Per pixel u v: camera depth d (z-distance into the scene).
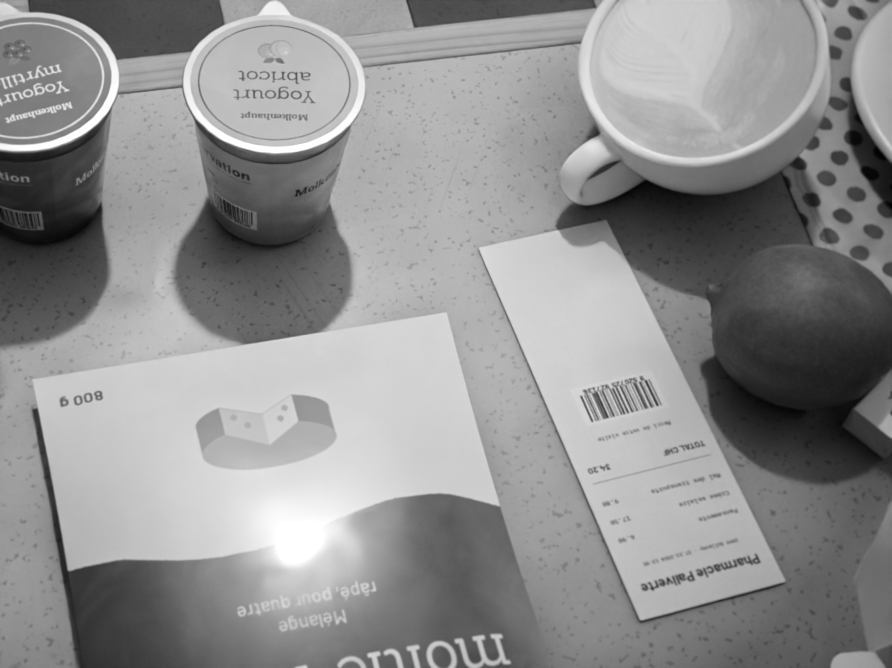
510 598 0.596
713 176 0.679
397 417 0.633
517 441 0.652
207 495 0.609
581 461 0.646
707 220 0.721
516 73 0.769
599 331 0.683
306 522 0.602
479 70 0.769
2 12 0.677
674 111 0.687
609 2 0.714
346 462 0.619
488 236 0.712
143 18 1.803
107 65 0.661
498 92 0.761
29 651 0.594
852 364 0.625
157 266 0.697
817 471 0.648
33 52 0.664
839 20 0.793
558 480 0.642
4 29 0.671
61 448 0.629
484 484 0.625
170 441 0.625
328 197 0.697
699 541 0.627
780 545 0.629
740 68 0.684
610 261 0.704
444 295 0.693
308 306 0.687
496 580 0.598
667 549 0.625
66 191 0.670
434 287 0.695
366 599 0.584
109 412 0.635
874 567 0.506
